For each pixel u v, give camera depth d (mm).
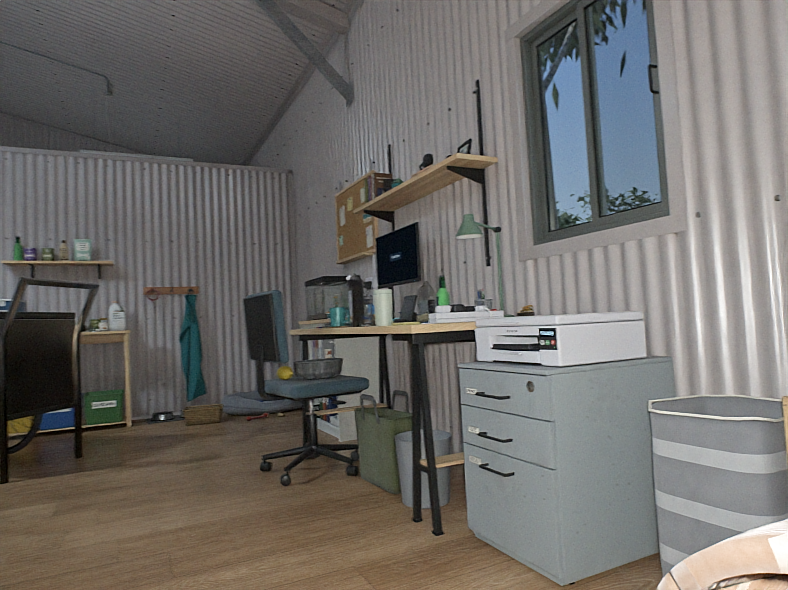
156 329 4967
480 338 1859
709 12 1615
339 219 4356
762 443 1139
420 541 1843
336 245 4503
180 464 3095
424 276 3186
